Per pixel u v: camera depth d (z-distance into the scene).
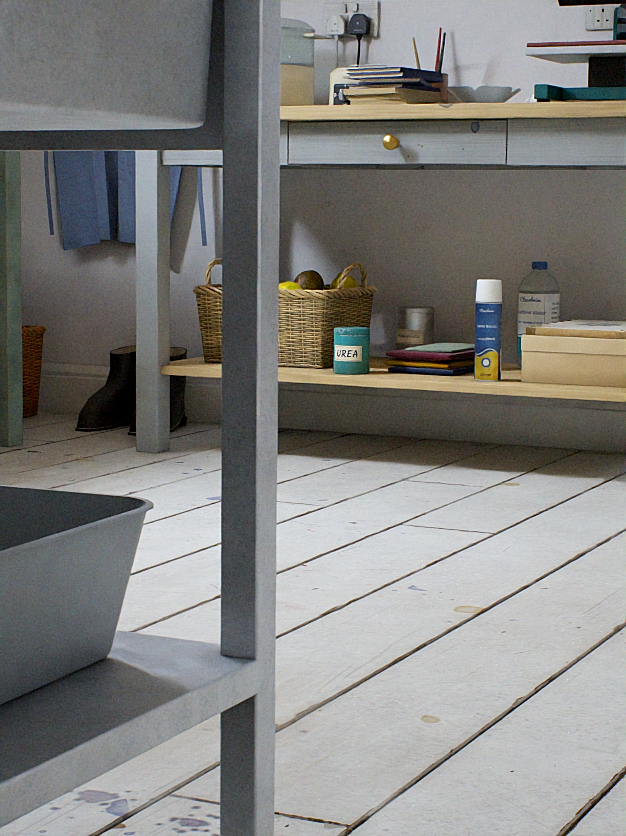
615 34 3.928
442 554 2.957
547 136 3.627
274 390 1.480
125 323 4.766
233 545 1.481
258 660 1.484
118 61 1.298
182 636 2.384
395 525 3.224
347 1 4.394
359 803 1.730
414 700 2.089
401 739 1.937
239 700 1.458
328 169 4.396
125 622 2.460
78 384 4.829
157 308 4.053
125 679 1.418
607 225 4.167
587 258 4.196
